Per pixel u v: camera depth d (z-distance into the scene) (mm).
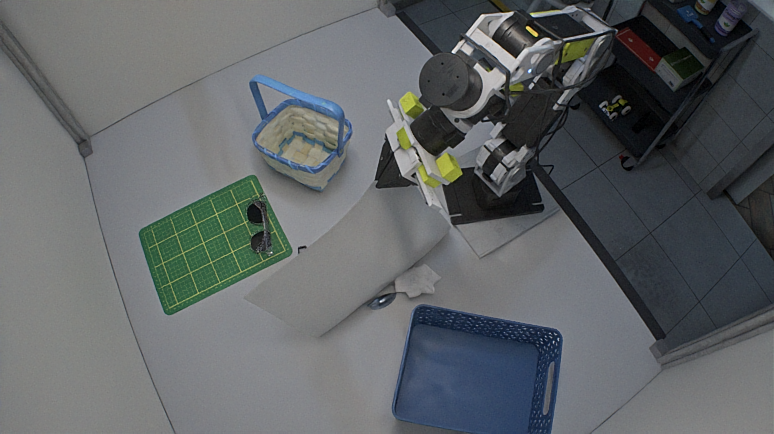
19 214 590
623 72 2176
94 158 1057
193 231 975
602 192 2052
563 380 857
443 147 620
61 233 732
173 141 1078
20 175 642
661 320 1791
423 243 884
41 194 705
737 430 384
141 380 784
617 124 2058
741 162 1783
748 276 1876
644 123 1983
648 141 2024
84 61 904
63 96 937
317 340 887
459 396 840
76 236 802
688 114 1953
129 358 784
